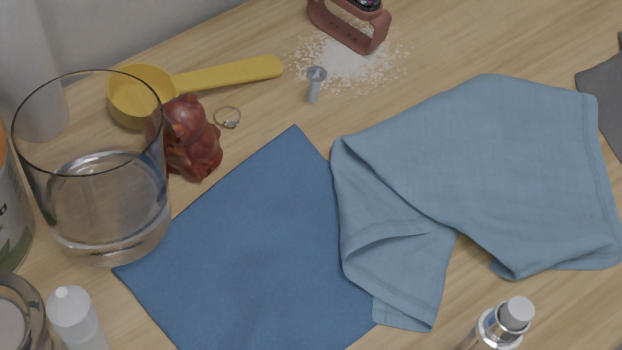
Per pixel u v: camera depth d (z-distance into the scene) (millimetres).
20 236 414
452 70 516
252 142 483
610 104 493
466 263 430
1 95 440
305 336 396
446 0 556
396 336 405
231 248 434
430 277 416
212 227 440
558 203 448
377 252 427
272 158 466
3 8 379
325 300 415
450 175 455
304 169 465
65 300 322
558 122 481
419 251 429
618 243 424
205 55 528
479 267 428
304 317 403
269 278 412
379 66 519
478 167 456
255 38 537
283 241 432
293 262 423
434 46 529
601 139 480
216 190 454
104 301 420
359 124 490
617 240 428
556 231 425
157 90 505
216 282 422
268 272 416
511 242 417
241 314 406
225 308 412
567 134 478
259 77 505
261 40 536
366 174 463
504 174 453
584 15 545
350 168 463
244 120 493
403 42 532
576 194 453
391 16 547
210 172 467
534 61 519
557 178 457
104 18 500
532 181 454
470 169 456
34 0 404
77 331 337
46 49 432
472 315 411
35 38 414
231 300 413
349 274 419
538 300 416
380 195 452
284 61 523
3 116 465
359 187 451
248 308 405
